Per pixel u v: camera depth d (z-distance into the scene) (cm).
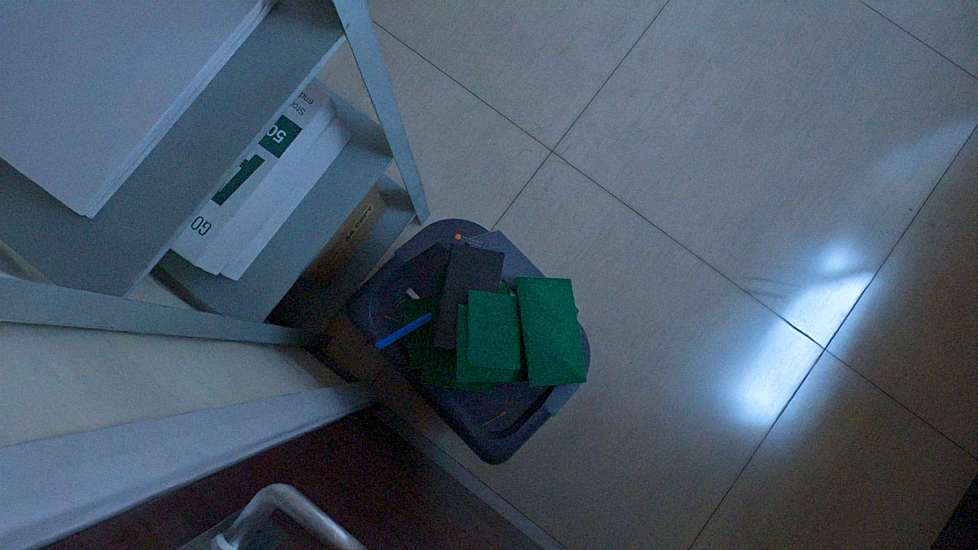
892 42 155.4
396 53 154.9
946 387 143.7
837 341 145.1
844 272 147.4
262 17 61.6
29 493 31.8
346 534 41.2
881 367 144.3
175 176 59.7
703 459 141.4
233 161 59.9
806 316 145.9
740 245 148.3
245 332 91.9
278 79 61.0
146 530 38.5
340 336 145.2
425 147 151.5
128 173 59.2
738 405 143.1
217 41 58.9
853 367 144.3
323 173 99.0
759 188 150.2
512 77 154.0
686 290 146.8
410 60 154.6
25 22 59.1
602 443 141.9
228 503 49.0
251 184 82.7
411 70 154.3
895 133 152.1
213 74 60.6
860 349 144.9
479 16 156.3
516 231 148.7
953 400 143.3
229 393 72.7
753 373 144.1
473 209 149.4
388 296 102.3
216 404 66.4
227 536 41.2
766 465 141.3
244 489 53.2
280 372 99.9
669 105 153.1
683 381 143.8
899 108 153.0
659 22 156.1
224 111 60.6
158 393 58.4
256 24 61.5
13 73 58.4
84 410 46.0
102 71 58.4
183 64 58.5
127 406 51.5
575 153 151.4
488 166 150.9
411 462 108.2
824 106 153.1
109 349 59.7
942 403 143.2
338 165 99.1
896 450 141.7
